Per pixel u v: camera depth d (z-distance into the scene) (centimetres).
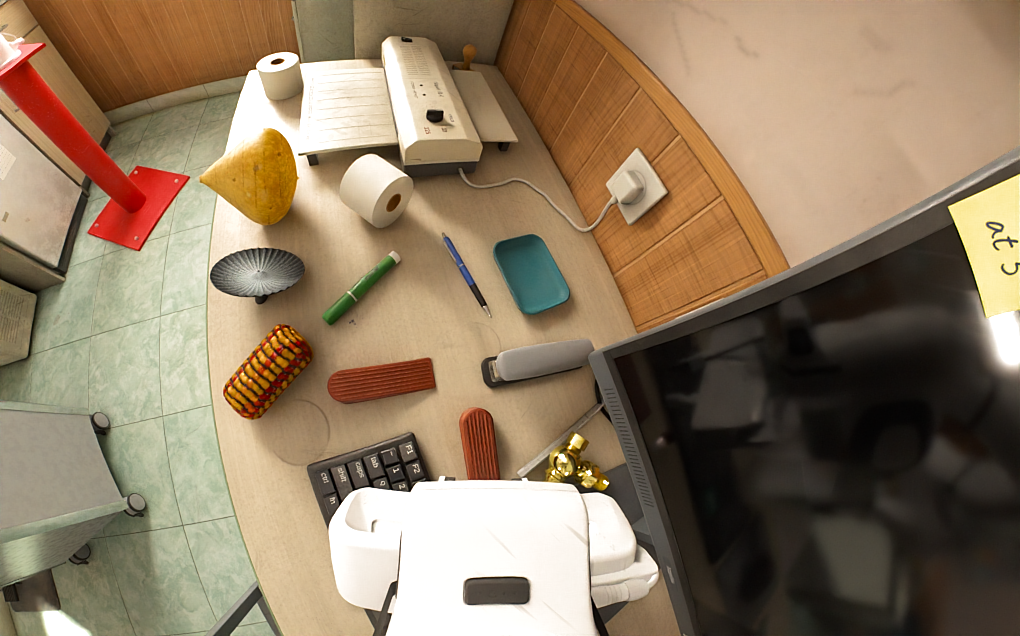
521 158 51.1
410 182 35.0
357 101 40.0
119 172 62.4
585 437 35.9
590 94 41.2
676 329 18.1
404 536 7.3
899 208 12.8
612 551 12.8
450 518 7.7
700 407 17.3
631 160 37.1
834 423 9.4
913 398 6.1
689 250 33.9
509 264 41.1
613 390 26.0
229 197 24.5
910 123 10.1
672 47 27.1
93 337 57.5
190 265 83.1
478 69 59.9
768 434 12.9
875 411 7.6
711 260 31.3
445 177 43.8
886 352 7.2
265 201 25.7
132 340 65.3
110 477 42.4
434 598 6.5
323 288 31.9
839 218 17.8
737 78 22.2
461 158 40.8
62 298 53.3
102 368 56.6
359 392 27.6
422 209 40.3
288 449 24.6
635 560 13.2
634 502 33.3
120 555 38.3
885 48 9.4
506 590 6.7
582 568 7.4
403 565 6.9
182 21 66.6
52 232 47.5
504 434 32.9
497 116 48.8
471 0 46.3
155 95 86.3
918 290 5.8
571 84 44.1
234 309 27.1
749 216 25.5
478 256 40.4
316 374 28.4
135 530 44.7
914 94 9.0
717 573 16.1
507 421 33.6
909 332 6.2
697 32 23.6
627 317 45.4
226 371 24.7
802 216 21.1
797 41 15.4
